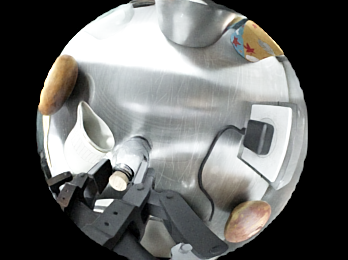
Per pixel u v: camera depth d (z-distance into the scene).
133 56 0.156
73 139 0.114
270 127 0.094
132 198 0.058
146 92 0.169
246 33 0.094
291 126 0.072
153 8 0.129
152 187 0.083
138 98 0.170
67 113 0.165
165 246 0.083
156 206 0.061
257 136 0.105
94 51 0.146
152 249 0.073
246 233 0.100
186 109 0.175
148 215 0.065
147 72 0.162
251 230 0.098
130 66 0.159
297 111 0.059
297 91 0.124
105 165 0.100
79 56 0.143
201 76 0.167
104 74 0.159
